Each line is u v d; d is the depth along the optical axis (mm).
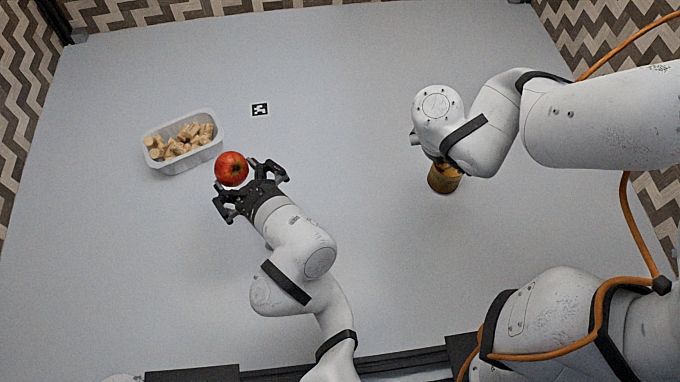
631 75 280
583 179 937
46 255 833
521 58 1136
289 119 1016
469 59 1129
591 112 305
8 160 888
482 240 860
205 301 793
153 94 1059
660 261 834
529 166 954
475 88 1074
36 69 1019
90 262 827
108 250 842
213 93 1059
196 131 938
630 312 331
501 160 525
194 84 1075
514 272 825
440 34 1179
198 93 1059
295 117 1019
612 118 284
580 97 322
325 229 871
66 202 897
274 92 1060
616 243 856
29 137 976
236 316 779
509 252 847
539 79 428
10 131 901
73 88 1075
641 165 286
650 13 796
